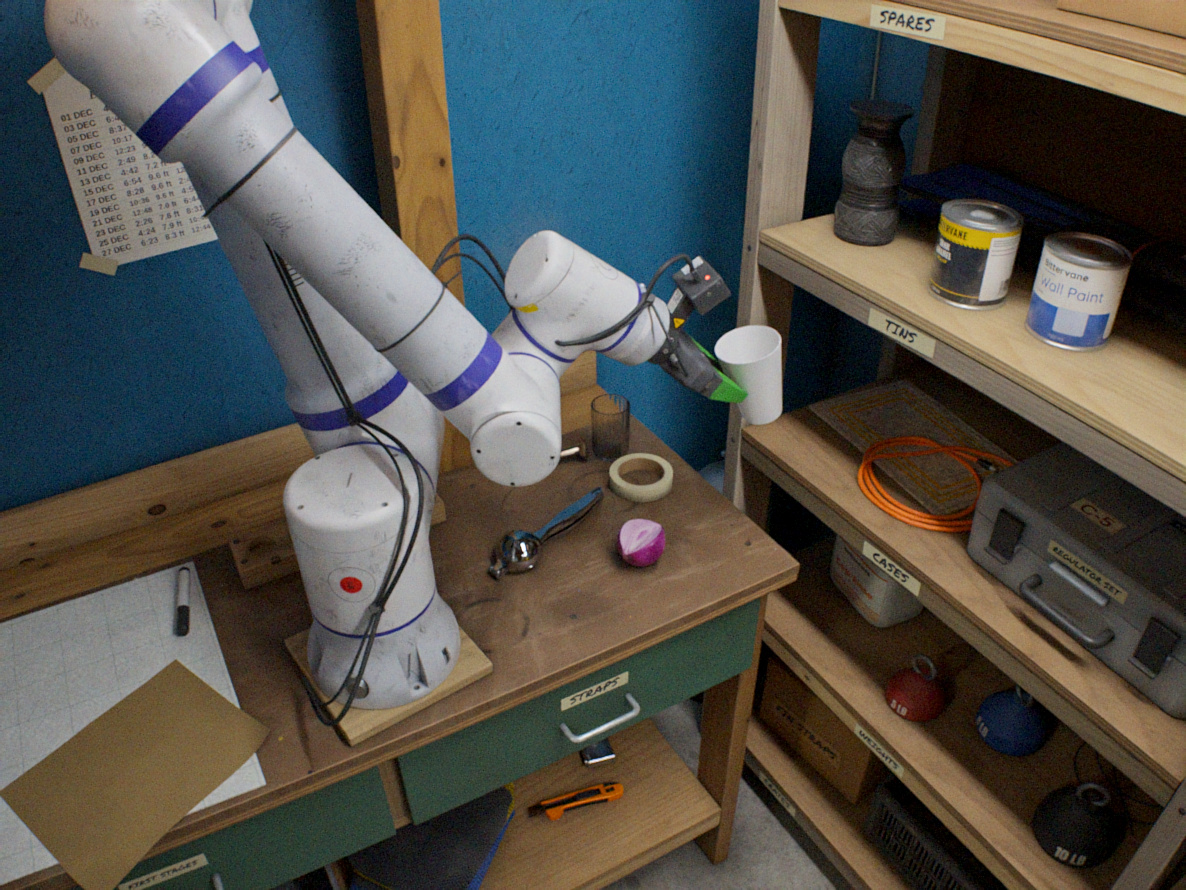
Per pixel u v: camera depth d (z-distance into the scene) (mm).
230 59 786
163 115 769
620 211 1655
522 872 1651
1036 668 1170
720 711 1640
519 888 1624
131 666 1194
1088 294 1057
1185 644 1033
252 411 1482
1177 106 798
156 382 1372
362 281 889
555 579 1345
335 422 1112
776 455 1562
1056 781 1430
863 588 1725
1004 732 1467
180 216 1268
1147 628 1064
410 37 1174
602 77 1501
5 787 1026
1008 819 1377
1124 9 883
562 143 1527
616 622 1273
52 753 1072
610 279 1089
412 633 1109
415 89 1214
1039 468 1289
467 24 1343
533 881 1636
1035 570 1224
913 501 1454
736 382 1253
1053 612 1162
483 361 967
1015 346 1111
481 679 1189
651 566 1366
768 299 1506
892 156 1293
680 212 1724
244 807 1036
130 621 1266
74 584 1332
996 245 1138
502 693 1170
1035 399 1055
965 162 1527
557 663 1211
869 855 1747
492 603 1305
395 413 1143
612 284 1089
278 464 1530
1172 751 1040
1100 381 1042
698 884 1851
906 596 1691
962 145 1561
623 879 1863
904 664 1653
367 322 916
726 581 1338
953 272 1179
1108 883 1274
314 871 1633
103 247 1232
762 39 1275
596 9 1433
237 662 1210
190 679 1177
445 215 1331
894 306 1215
